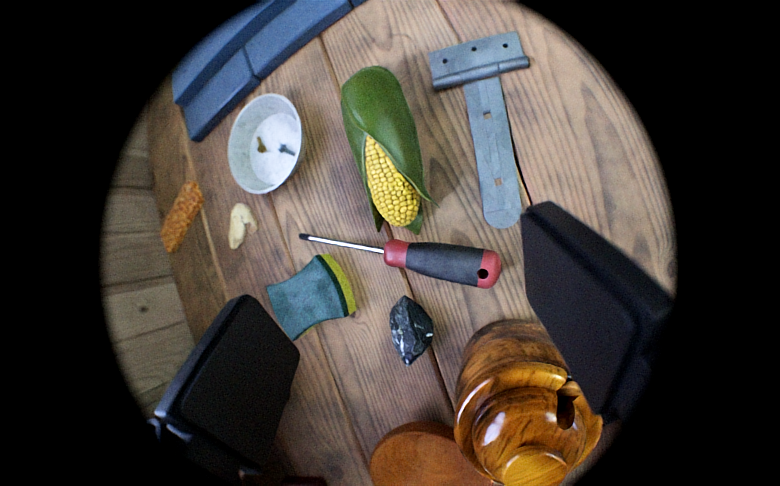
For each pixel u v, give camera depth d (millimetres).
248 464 55
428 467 258
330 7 232
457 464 246
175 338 379
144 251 372
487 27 203
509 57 199
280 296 276
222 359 57
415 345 224
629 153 178
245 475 391
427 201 240
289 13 249
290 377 79
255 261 320
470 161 224
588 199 195
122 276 328
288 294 272
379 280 265
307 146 277
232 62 283
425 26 221
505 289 226
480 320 236
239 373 60
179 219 347
